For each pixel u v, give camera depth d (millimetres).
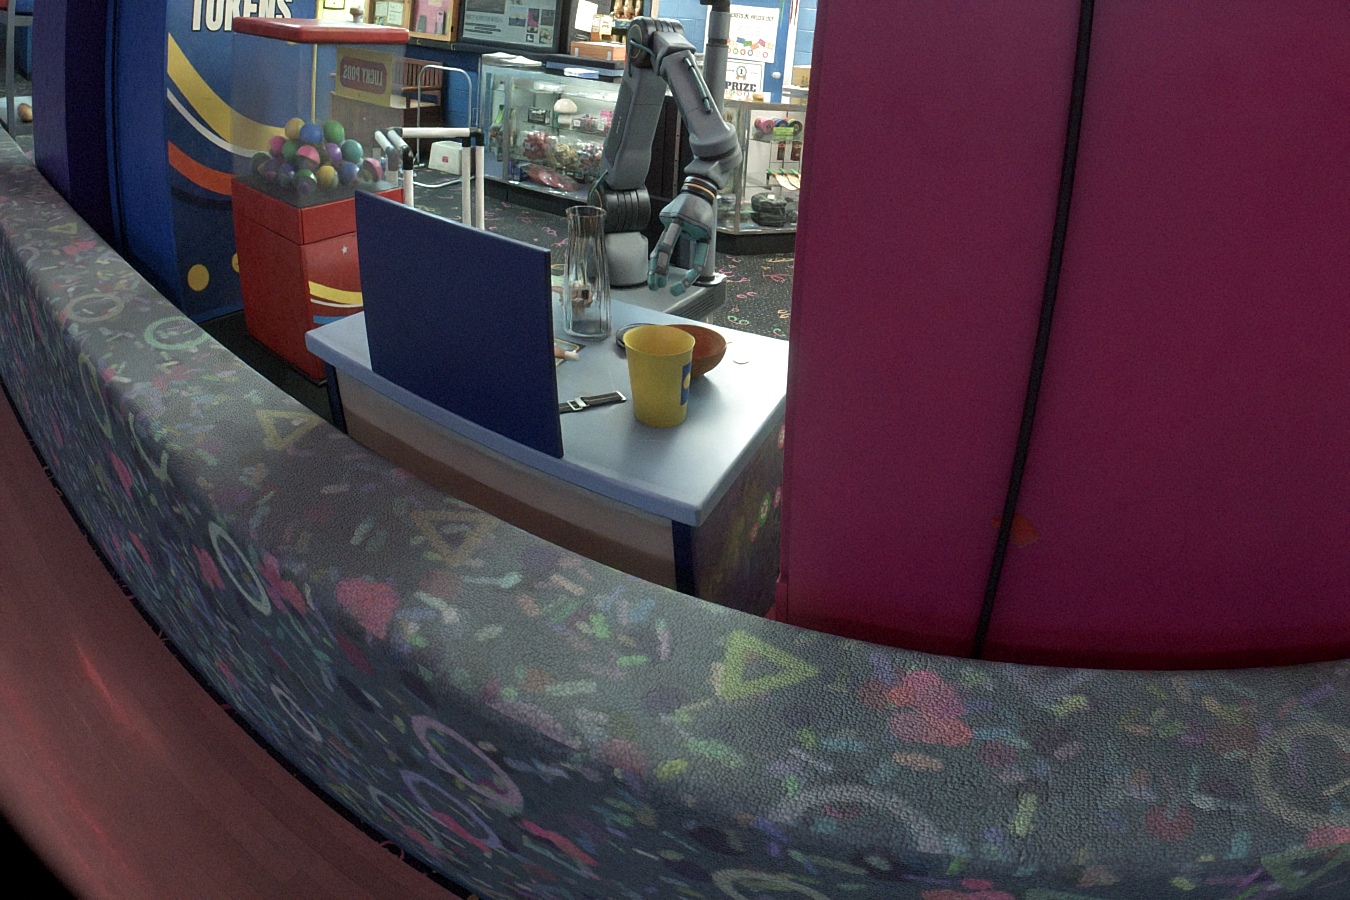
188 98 895
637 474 704
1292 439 531
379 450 782
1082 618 565
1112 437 556
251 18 893
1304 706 385
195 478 400
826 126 583
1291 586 532
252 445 492
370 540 449
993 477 573
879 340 584
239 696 456
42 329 500
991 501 574
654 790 305
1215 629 544
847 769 349
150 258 876
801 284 607
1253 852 250
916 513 585
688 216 1134
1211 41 535
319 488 484
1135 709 415
